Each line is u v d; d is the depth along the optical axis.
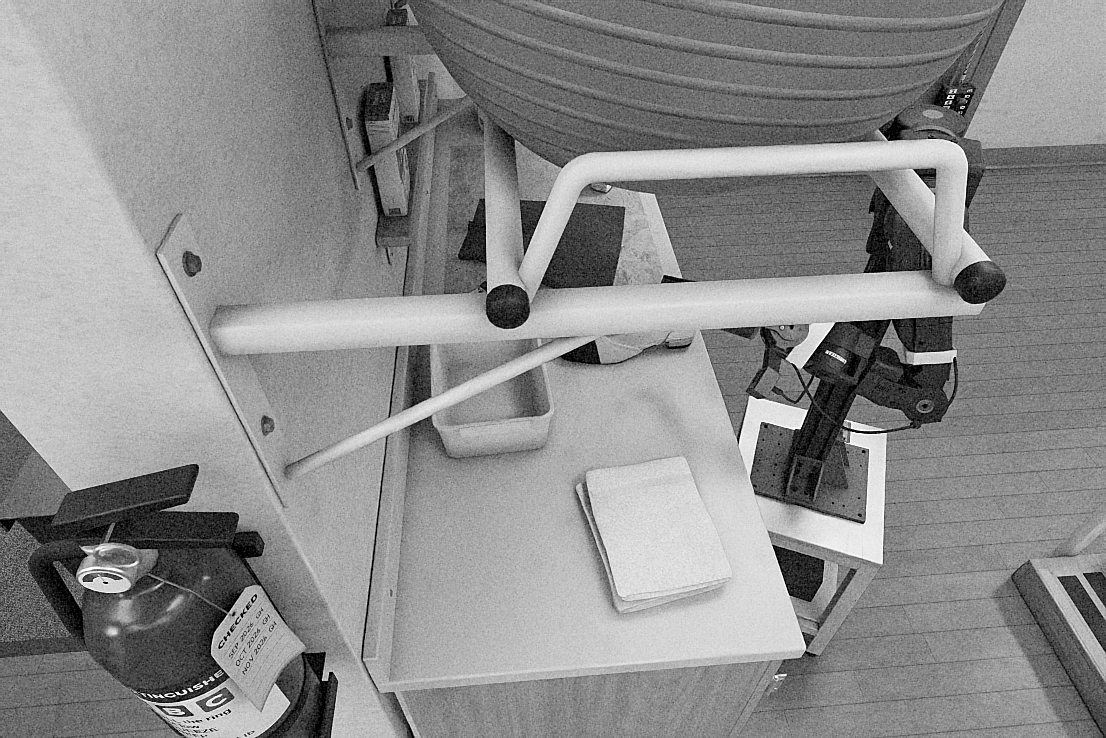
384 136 0.940
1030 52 2.964
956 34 0.400
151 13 0.389
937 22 0.378
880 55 0.380
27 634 1.739
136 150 0.364
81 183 0.337
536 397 1.140
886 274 0.465
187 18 0.434
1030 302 2.653
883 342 2.496
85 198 0.343
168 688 0.485
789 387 2.340
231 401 0.462
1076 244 2.918
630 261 1.408
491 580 0.921
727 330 1.019
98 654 0.465
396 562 0.917
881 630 1.755
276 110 0.595
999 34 2.877
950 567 1.877
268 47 0.583
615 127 0.422
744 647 0.859
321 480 0.665
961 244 0.437
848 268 2.800
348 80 0.885
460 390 0.497
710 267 2.802
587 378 1.180
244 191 0.511
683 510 0.961
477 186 1.607
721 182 0.480
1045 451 2.153
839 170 0.388
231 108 0.496
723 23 0.350
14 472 2.084
